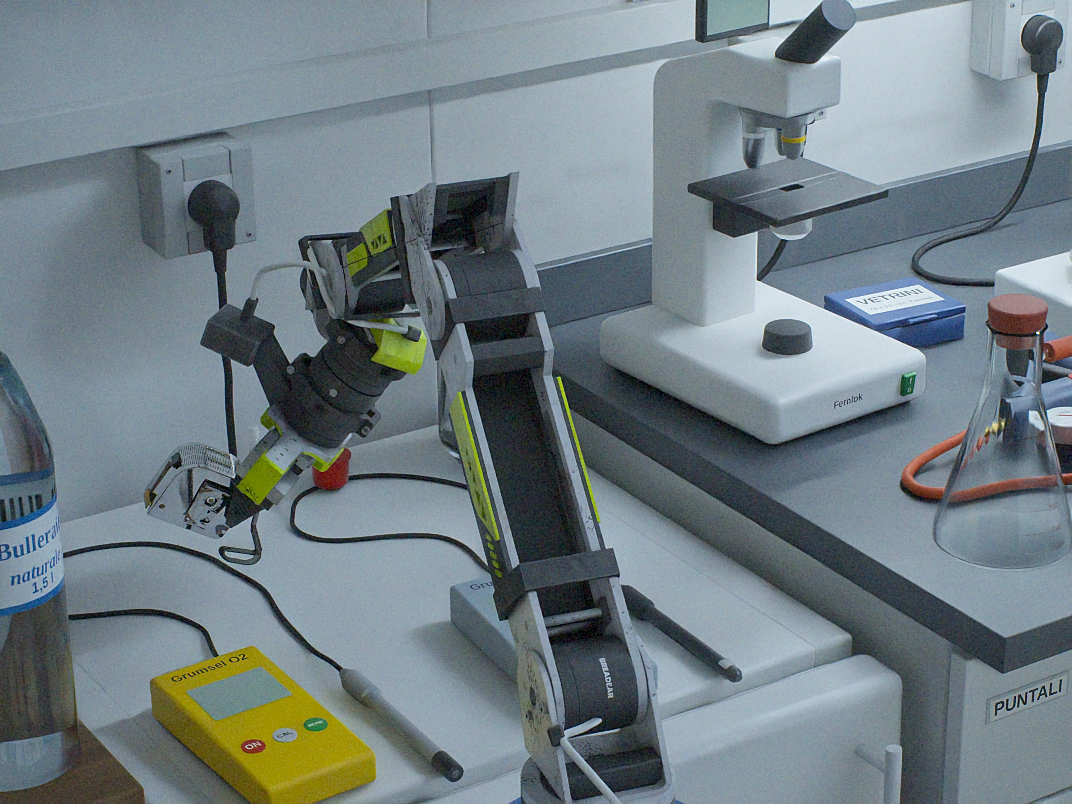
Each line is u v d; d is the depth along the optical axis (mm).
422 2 2258
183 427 2271
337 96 2218
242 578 2079
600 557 1592
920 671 1970
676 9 2379
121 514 2192
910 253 2599
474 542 2136
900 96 2589
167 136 2144
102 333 2198
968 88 2635
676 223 2287
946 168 2655
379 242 1754
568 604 1629
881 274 2546
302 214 2264
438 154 2319
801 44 2120
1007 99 2669
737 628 1997
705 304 2288
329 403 1945
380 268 1769
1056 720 2001
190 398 2265
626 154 2431
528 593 1574
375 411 1981
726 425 2221
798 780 1912
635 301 2474
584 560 1589
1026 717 1980
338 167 2268
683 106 2238
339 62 2208
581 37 2333
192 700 1836
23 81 2084
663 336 2276
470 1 2284
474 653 1966
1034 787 2013
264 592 2053
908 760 2009
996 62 2587
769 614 2017
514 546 1602
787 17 2451
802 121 2165
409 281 1699
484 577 1997
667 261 2311
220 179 2152
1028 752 1995
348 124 2259
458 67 2273
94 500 2247
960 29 2602
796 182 2211
